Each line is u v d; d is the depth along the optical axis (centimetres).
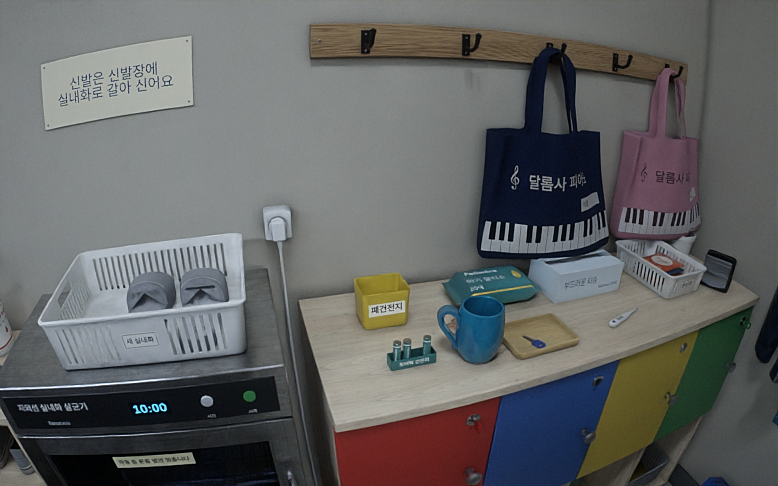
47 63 68.2
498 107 105.5
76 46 69.8
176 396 64.9
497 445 88.8
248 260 100.5
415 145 102.8
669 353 99.0
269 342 74.2
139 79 77.5
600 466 110.1
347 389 79.3
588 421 97.3
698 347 104.1
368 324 95.3
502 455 91.0
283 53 85.9
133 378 62.3
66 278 70.2
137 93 78.4
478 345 83.2
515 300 105.8
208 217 93.8
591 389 92.2
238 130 89.1
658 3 107.6
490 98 104.0
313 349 89.5
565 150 100.8
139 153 83.5
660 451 145.4
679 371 104.9
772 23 92.6
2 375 56.2
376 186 103.7
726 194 124.8
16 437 60.7
